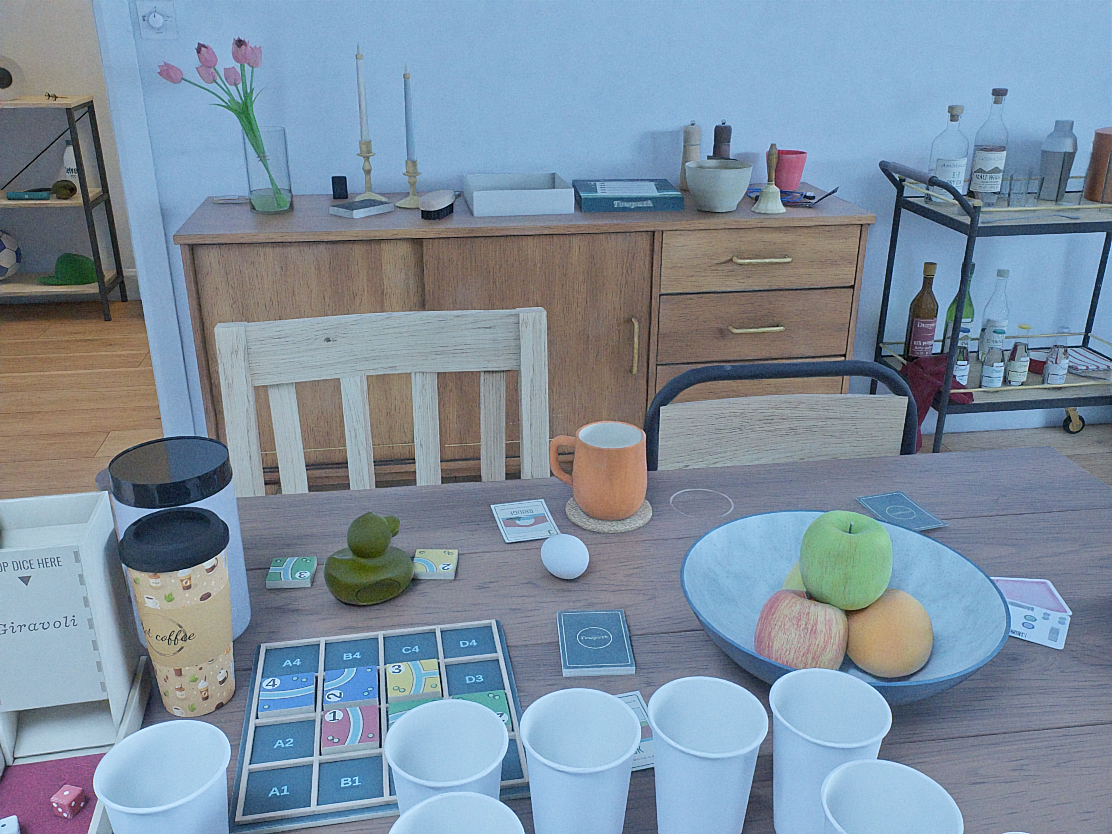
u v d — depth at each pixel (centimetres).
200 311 230.6
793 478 124.1
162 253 263.7
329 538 110.3
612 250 236.9
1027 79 281.5
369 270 232.6
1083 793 75.9
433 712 68.4
